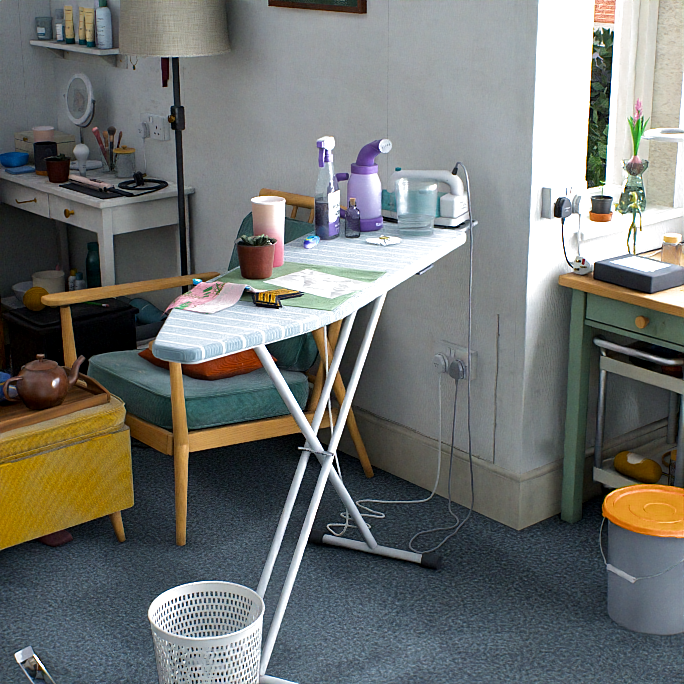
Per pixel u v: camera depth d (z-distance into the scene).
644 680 3.116
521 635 3.310
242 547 3.771
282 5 4.175
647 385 4.147
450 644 3.272
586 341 3.742
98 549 3.764
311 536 3.772
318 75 4.149
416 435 4.127
